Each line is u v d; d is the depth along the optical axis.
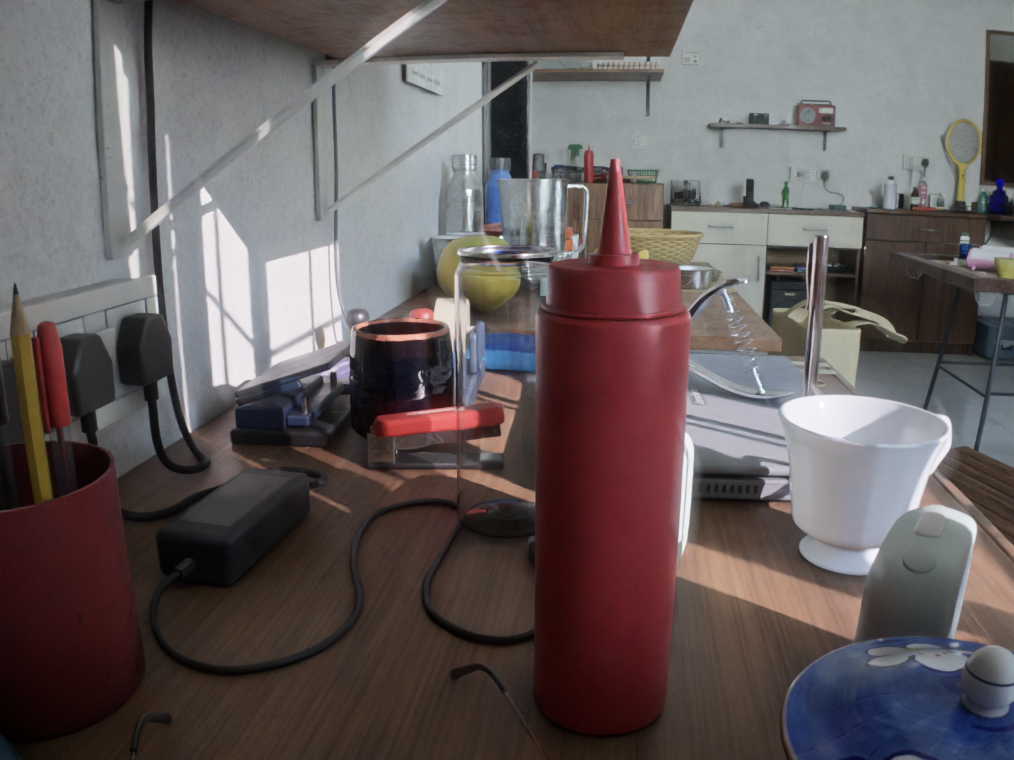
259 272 0.762
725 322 1.107
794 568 0.411
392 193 1.202
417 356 0.574
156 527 0.463
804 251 4.533
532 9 0.598
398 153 1.225
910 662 0.204
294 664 0.332
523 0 0.565
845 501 0.384
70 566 0.271
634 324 0.250
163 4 0.565
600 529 0.266
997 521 2.053
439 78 1.427
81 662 0.278
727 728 0.288
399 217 1.246
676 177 4.584
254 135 0.490
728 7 4.315
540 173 4.385
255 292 0.756
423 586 0.394
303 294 0.875
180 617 0.366
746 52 4.356
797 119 4.288
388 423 0.554
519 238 1.389
